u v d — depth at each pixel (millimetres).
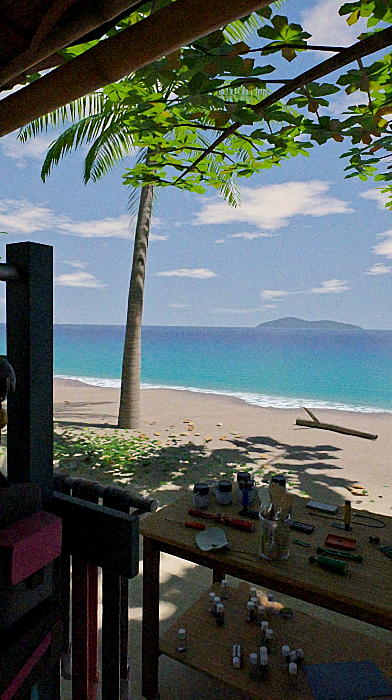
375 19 5091
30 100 818
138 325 8069
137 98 4638
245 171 6709
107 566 836
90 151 8335
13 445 875
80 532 871
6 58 926
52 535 657
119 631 931
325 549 1810
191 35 657
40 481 876
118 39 698
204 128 5282
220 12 619
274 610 2320
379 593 1516
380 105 4390
